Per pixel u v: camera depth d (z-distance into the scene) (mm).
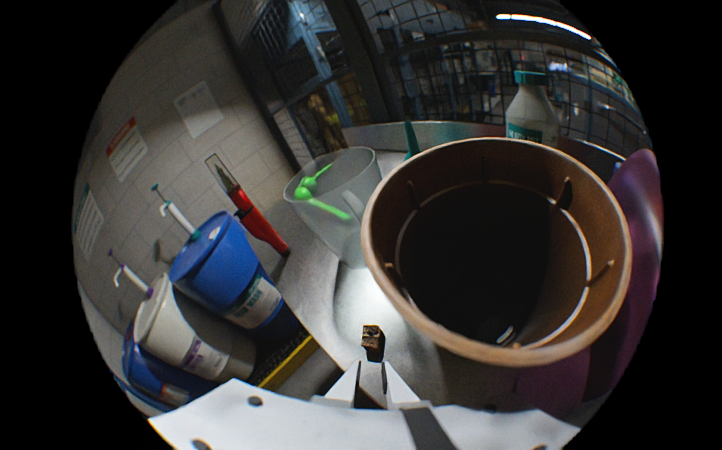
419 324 56
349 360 186
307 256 341
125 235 528
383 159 535
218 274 626
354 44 358
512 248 169
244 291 731
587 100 351
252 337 1010
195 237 775
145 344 342
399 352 178
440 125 394
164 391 350
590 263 63
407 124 334
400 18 826
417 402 63
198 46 490
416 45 291
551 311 91
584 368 66
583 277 65
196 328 625
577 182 78
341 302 249
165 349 426
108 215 390
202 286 581
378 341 182
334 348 202
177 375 520
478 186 155
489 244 191
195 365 549
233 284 685
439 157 145
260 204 1235
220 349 710
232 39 591
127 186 493
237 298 702
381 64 380
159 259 755
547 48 2824
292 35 604
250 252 803
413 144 359
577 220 83
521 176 127
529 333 104
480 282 195
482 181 151
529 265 150
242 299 725
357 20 299
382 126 514
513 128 204
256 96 911
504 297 174
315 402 60
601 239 55
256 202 1209
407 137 354
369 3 639
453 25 1270
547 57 3166
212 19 418
